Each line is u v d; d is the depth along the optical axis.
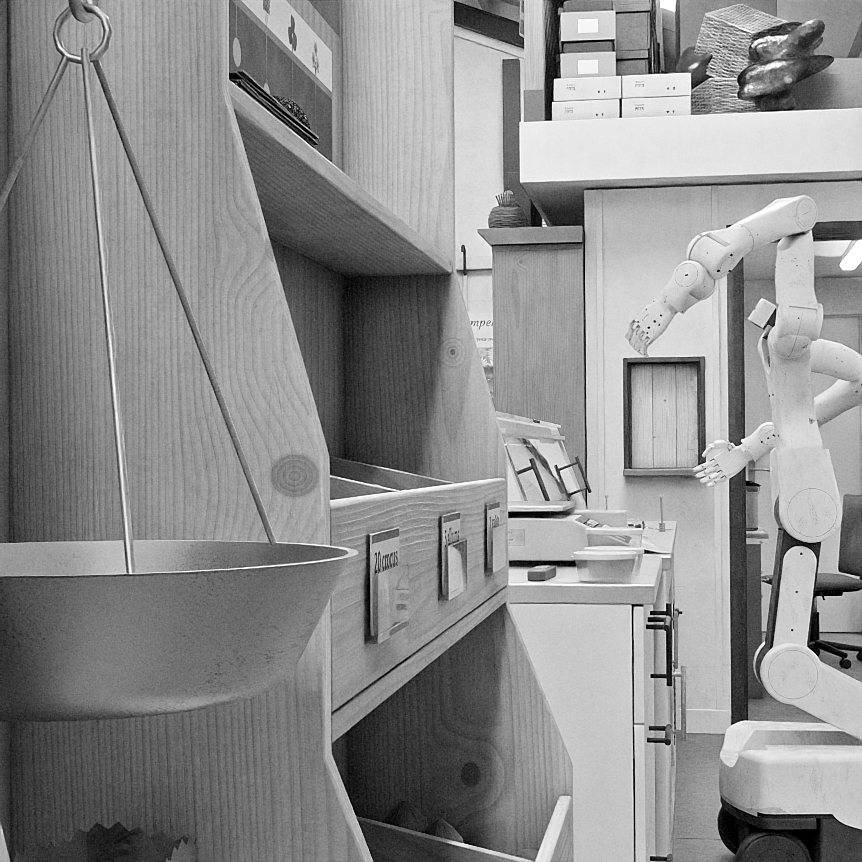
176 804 0.849
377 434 1.702
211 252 0.850
